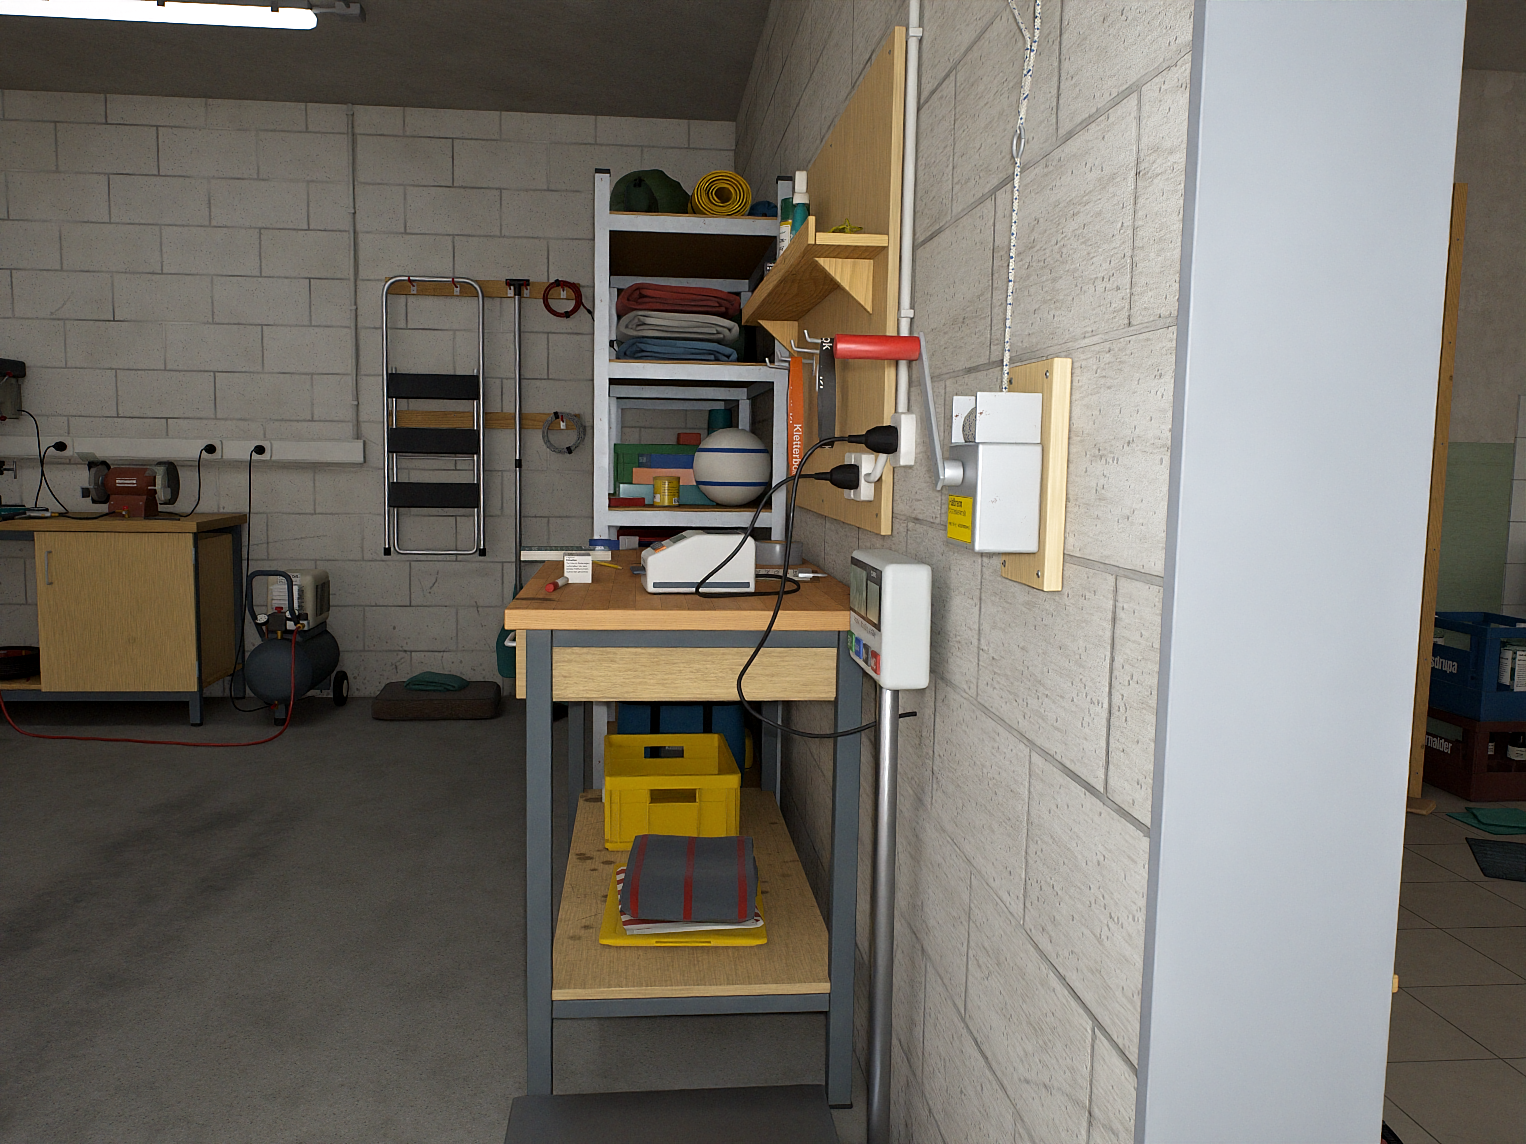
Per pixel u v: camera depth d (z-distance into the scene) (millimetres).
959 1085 1498
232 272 5048
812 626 1897
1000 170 1356
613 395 4138
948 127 1587
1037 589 1219
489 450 5226
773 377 3116
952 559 1550
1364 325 882
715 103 4911
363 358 5135
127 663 4607
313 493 5174
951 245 1567
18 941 2637
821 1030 2293
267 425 5127
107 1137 1899
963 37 1516
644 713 3276
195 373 5076
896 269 1871
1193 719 901
